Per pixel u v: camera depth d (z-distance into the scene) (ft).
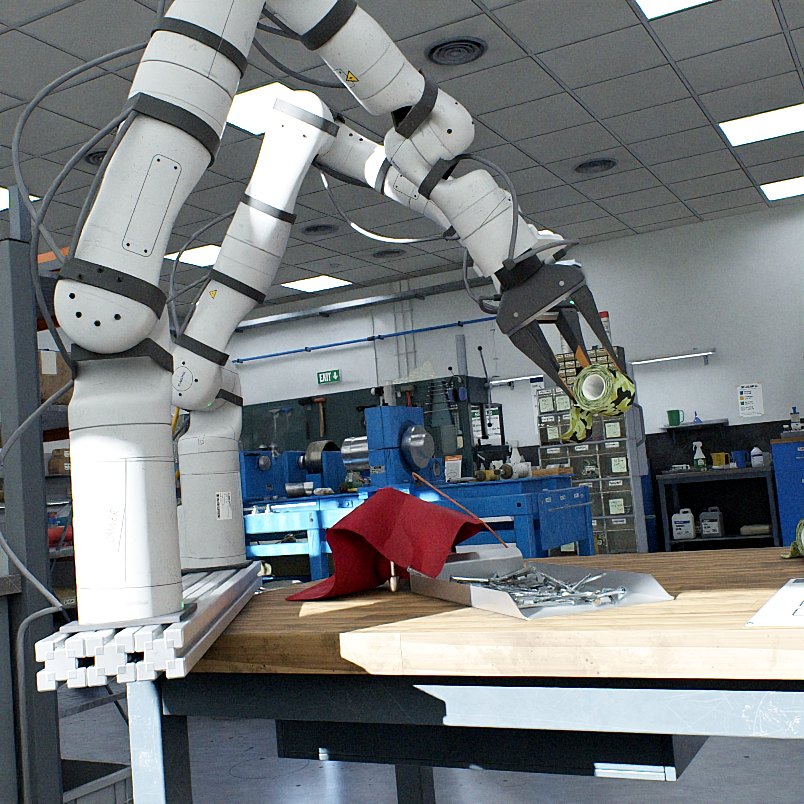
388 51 3.493
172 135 2.953
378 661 3.201
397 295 34.240
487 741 3.861
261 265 4.863
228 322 4.873
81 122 18.429
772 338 29.171
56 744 7.344
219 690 3.676
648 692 2.942
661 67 18.174
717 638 2.714
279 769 12.024
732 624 2.781
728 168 24.904
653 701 2.935
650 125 21.235
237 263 4.836
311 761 12.258
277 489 16.418
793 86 19.702
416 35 16.021
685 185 26.105
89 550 2.877
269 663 3.398
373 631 3.254
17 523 7.339
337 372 35.986
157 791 3.776
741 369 29.549
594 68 17.964
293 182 4.808
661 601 3.354
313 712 3.483
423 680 3.288
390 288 35.214
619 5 15.592
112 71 16.389
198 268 30.604
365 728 4.115
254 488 15.212
